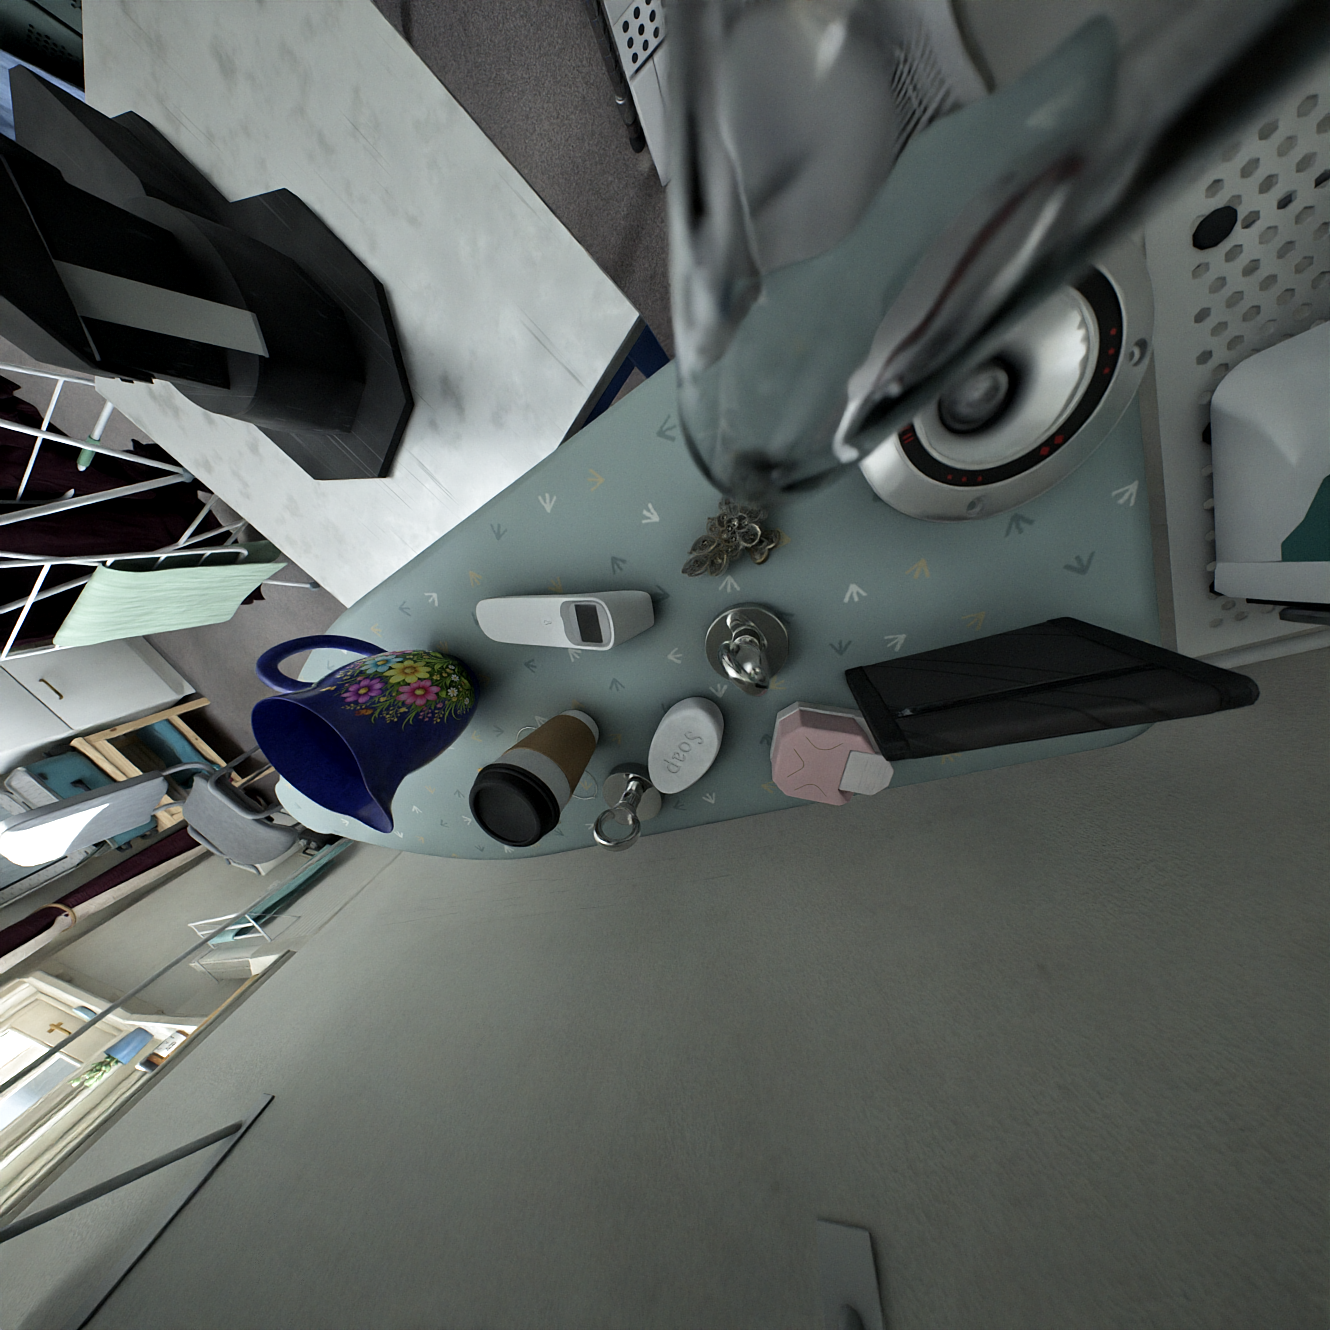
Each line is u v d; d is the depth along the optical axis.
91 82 0.284
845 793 0.259
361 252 0.290
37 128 0.256
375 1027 0.355
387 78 0.245
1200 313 0.384
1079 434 0.133
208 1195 0.282
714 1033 0.224
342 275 0.291
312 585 1.444
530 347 0.290
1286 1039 0.139
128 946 1.589
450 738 0.292
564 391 0.298
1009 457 0.140
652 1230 0.168
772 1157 0.171
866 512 0.214
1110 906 0.193
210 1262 0.241
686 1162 0.182
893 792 0.318
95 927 1.670
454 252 0.276
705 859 0.350
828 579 0.234
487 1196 0.205
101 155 0.254
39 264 0.192
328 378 0.298
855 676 0.241
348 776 0.276
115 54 0.273
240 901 1.791
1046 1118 0.147
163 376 0.250
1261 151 0.150
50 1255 0.299
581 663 0.303
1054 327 0.127
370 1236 0.214
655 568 0.256
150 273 0.233
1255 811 0.199
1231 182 0.155
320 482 0.383
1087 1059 0.155
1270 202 0.155
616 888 0.370
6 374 1.384
